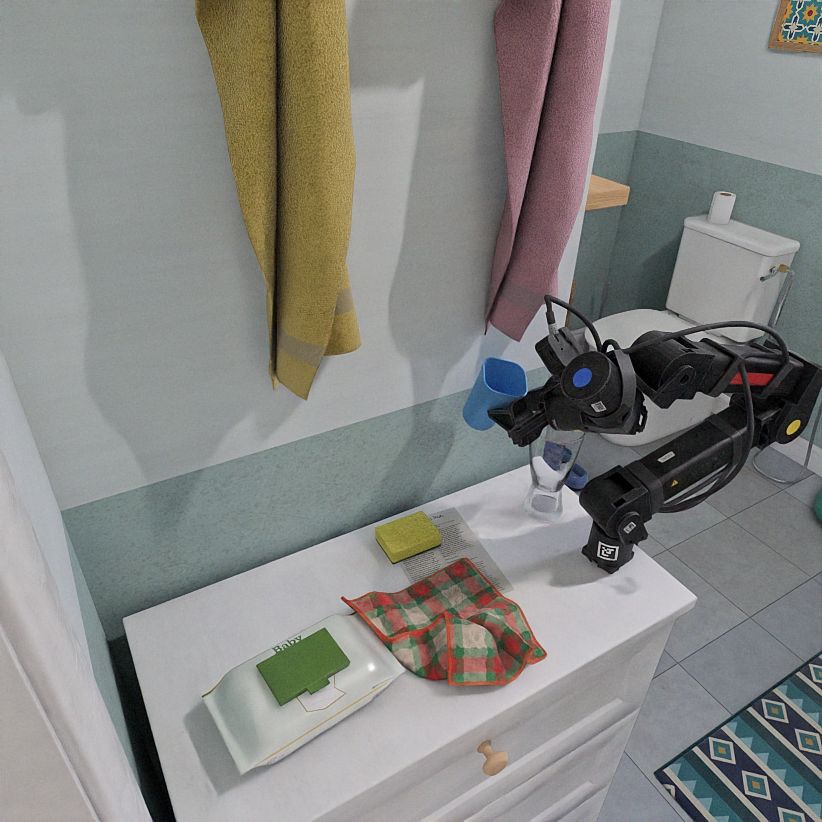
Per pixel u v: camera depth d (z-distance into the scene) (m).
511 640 0.768
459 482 1.066
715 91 2.400
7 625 0.267
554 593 0.877
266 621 0.826
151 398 0.715
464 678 0.742
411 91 0.693
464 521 0.988
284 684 0.680
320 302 0.667
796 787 1.460
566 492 1.051
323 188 0.600
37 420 0.662
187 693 0.740
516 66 0.689
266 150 0.578
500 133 0.775
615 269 3.048
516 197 0.747
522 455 1.118
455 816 0.853
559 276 0.947
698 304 2.502
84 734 0.328
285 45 0.541
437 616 0.833
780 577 1.998
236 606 0.844
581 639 0.816
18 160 0.545
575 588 0.885
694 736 1.565
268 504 0.878
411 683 0.759
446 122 0.732
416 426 0.949
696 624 1.842
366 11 0.629
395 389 0.892
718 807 1.420
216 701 0.699
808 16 2.058
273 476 0.858
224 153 0.627
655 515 2.217
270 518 0.892
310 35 0.532
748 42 2.250
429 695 0.747
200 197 0.636
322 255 0.637
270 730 0.649
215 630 0.812
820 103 2.104
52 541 0.553
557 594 0.876
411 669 0.765
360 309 0.798
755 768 1.494
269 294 0.655
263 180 0.589
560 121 0.712
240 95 0.558
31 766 0.306
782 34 2.139
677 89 2.531
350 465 0.920
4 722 0.285
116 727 0.619
